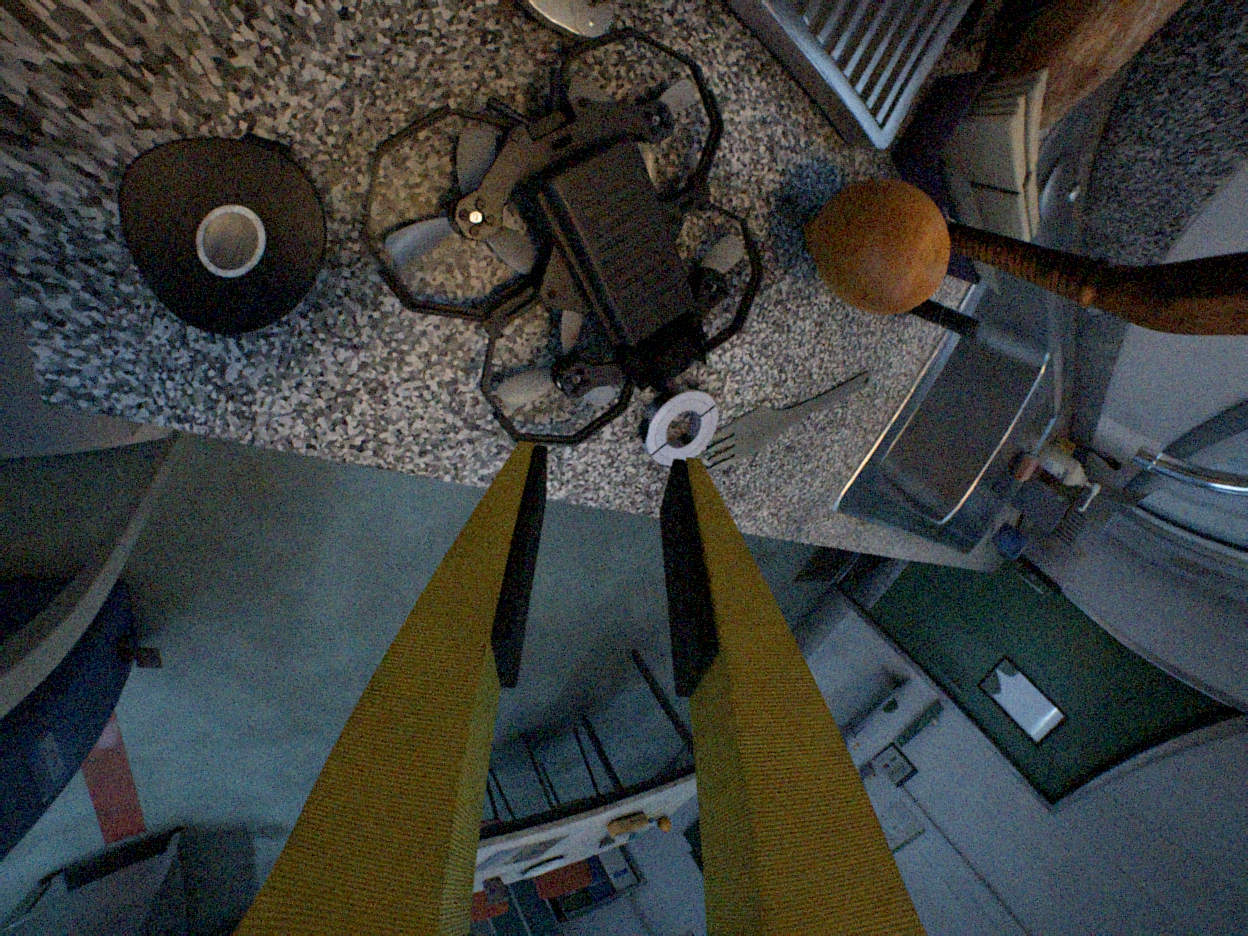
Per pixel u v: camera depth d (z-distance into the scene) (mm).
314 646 1311
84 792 1129
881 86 164
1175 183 323
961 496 692
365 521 1169
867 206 167
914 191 162
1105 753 1646
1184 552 1233
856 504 453
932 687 2481
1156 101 287
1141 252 390
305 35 93
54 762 649
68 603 343
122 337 110
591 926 3492
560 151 132
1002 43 191
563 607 1801
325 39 95
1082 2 173
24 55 80
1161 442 733
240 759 1416
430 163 137
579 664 2121
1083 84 190
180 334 122
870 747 2692
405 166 133
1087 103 273
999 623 2291
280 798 1681
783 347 273
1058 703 1875
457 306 161
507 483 57
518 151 126
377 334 163
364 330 160
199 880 1776
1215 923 1407
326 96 105
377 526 1197
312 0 90
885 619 2887
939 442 731
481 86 127
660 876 3744
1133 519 1300
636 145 124
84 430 511
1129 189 342
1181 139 299
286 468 980
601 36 121
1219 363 483
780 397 299
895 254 167
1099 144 323
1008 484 887
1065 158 298
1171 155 309
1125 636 1651
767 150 190
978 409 682
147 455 765
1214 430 600
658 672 2602
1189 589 1512
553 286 159
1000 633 2272
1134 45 182
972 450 685
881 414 380
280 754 1513
